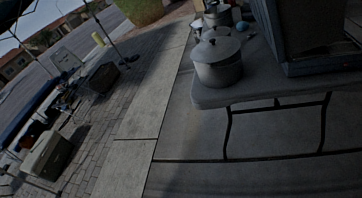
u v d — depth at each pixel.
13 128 2.044
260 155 1.092
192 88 0.672
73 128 2.232
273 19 0.382
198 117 1.538
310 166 0.908
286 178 0.923
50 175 1.535
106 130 1.898
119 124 1.884
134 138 1.641
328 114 1.079
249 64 0.653
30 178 1.803
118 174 1.393
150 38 3.724
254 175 1.015
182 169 1.231
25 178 1.844
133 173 1.351
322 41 0.404
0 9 1.933
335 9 0.330
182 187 1.131
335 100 1.126
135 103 2.060
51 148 1.600
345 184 0.751
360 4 1.934
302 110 1.192
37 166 1.413
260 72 0.598
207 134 1.374
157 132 1.587
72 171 1.618
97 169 1.518
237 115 1.397
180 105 1.737
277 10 0.362
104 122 2.029
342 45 0.465
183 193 1.097
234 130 1.308
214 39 0.553
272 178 0.958
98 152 1.683
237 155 1.156
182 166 1.249
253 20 0.935
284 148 1.057
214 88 0.626
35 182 1.711
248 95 0.554
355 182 0.731
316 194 0.791
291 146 1.046
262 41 0.739
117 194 1.253
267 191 0.917
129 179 1.321
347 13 1.875
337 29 0.367
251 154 1.122
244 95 0.558
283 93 0.517
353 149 0.854
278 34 0.410
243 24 0.832
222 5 0.967
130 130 1.743
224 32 0.725
